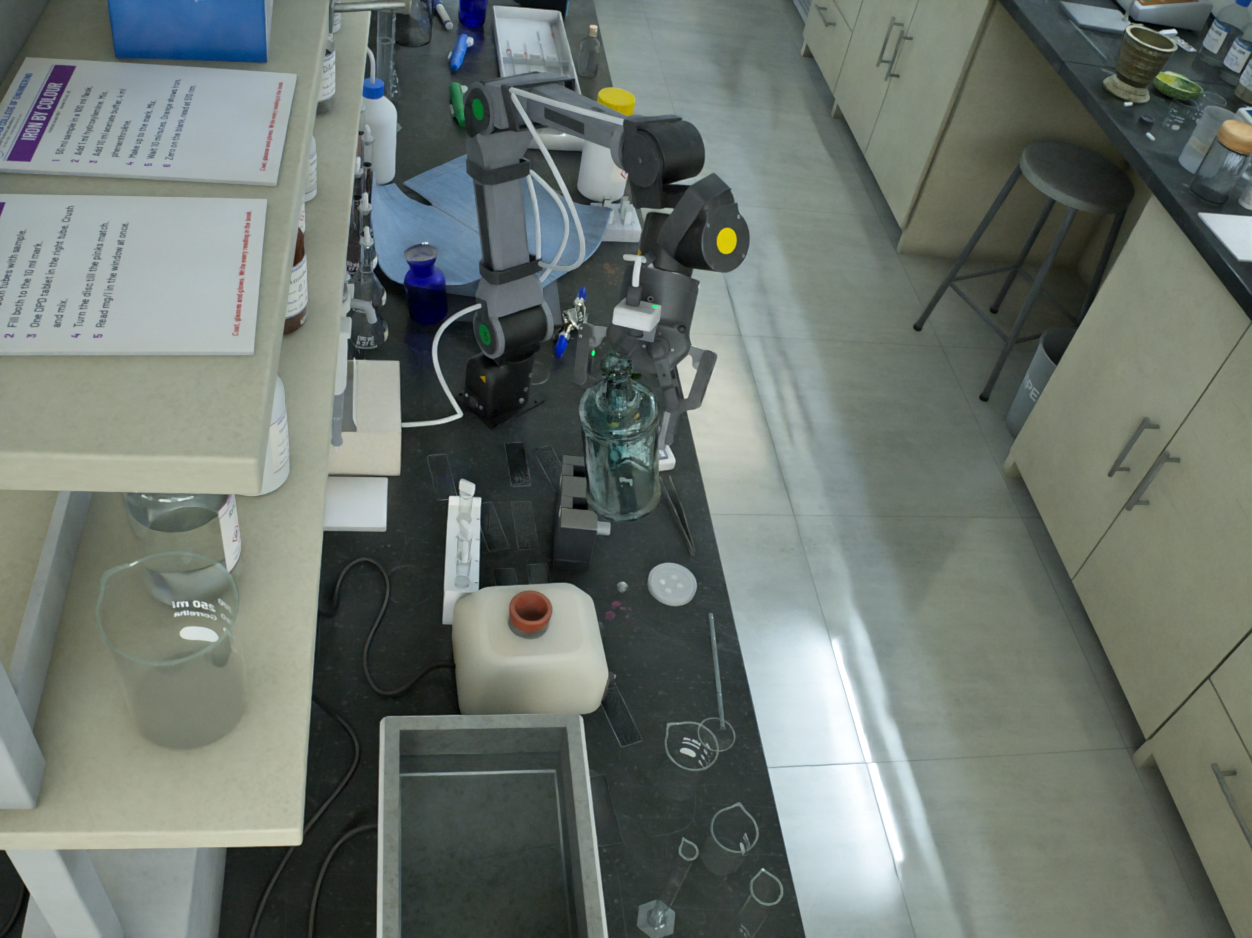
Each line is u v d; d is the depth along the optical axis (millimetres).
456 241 1696
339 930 973
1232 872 1976
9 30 543
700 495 1425
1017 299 3445
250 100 559
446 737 977
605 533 1303
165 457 392
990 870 2071
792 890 1076
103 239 464
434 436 1415
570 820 957
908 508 2713
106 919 735
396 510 1320
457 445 1411
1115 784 2254
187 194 500
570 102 1124
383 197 1717
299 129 552
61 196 479
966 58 3048
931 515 2710
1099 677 2446
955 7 3109
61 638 662
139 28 561
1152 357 2258
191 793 611
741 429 2804
